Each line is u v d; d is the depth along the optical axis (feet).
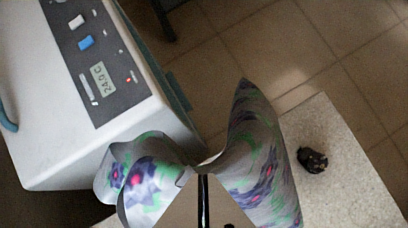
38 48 1.850
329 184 1.861
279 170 1.030
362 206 1.813
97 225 1.961
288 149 1.930
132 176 0.608
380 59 4.434
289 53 4.598
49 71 1.809
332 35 4.583
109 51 1.782
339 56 4.510
